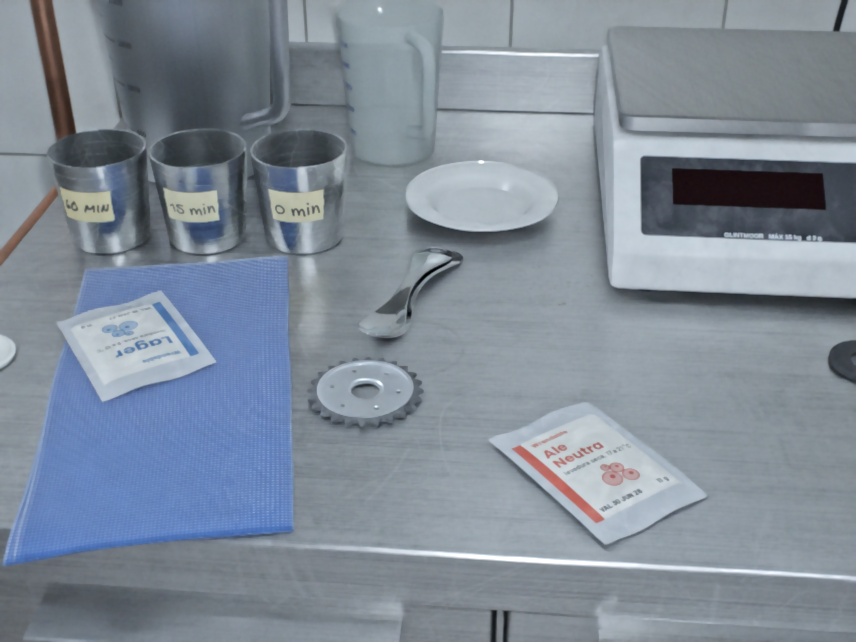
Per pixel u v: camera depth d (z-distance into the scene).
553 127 1.060
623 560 0.583
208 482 0.631
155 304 0.784
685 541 0.595
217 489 0.626
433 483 0.634
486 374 0.723
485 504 0.619
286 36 0.862
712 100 0.838
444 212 0.903
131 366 0.718
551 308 0.790
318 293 0.808
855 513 0.612
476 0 1.073
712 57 0.916
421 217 0.907
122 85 0.918
